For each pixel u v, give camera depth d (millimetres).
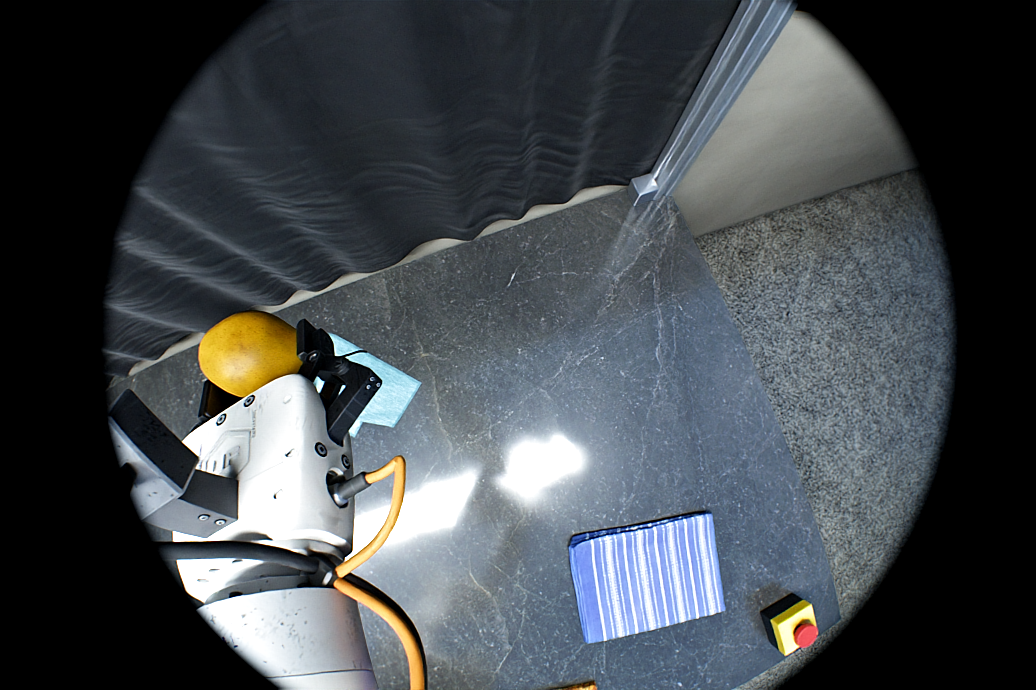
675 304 642
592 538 556
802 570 559
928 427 1337
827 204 1518
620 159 607
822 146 973
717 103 443
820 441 1320
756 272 1443
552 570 556
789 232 1483
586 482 582
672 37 380
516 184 557
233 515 148
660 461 591
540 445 591
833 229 1495
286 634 116
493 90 381
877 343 1401
